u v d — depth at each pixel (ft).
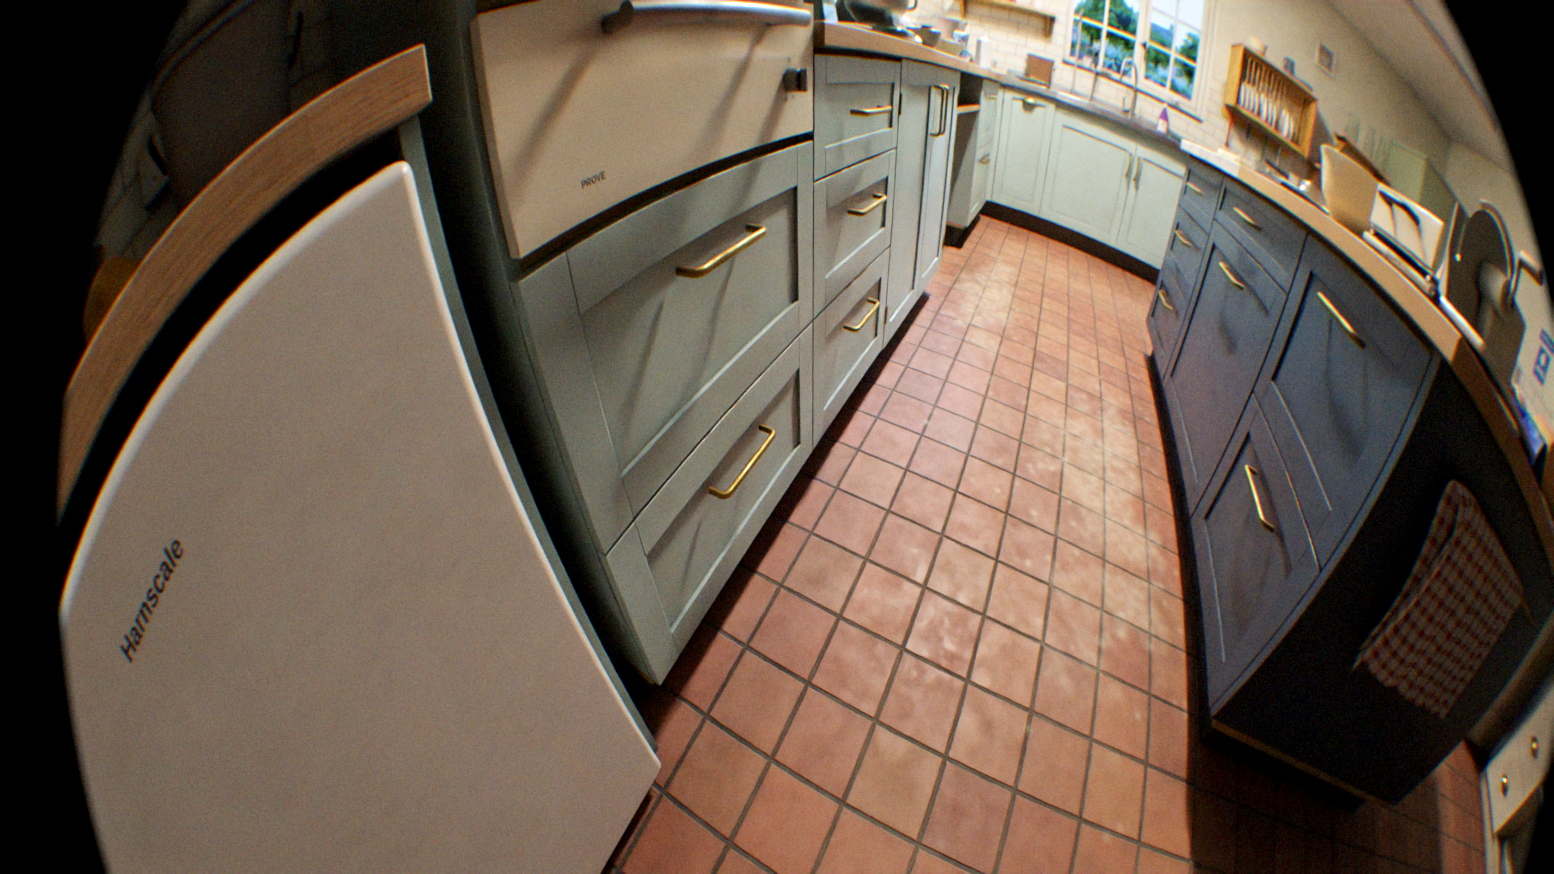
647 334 1.726
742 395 2.512
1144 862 2.141
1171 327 4.624
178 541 0.241
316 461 0.585
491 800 1.294
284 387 0.470
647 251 1.546
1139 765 2.528
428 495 0.906
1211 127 6.414
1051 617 3.269
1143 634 3.137
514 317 1.199
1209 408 3.275
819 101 2.201
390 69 0.449
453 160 0.920
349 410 0.643
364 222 0.543
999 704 2.880
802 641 3.182
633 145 1.284
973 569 3.546
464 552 1.053
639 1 0.878
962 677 3.008
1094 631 3.180
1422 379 0.645
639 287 1.601
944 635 3.203
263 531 0.471
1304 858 1.773
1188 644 3.048
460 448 0.969
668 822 2.436
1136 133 6.677
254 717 0.449
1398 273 0.694
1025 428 4.650
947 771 2.634
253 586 0.453
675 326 1.865
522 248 1.066
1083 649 3.093
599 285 1.398
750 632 3.219
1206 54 5.529
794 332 2.839
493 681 1.240
